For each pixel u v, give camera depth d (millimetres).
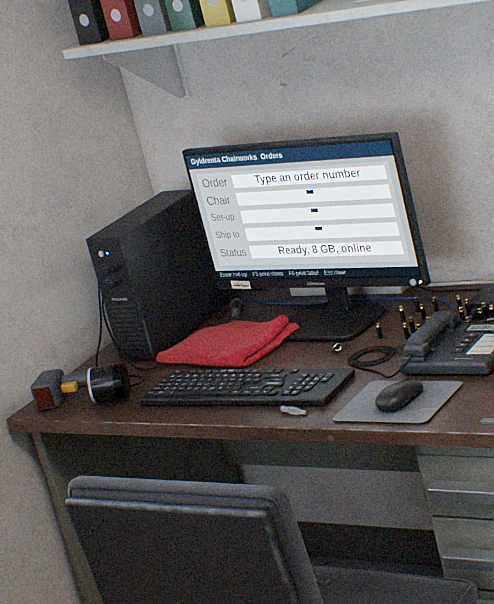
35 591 3530
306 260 3427
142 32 3382
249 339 3434
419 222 3542
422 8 2995
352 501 3965
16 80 3516
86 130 3707
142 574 2613
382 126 3495
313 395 3097
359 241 3329
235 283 3564
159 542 2553
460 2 2949
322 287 3435
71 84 3667
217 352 3409
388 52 3415
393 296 3551
